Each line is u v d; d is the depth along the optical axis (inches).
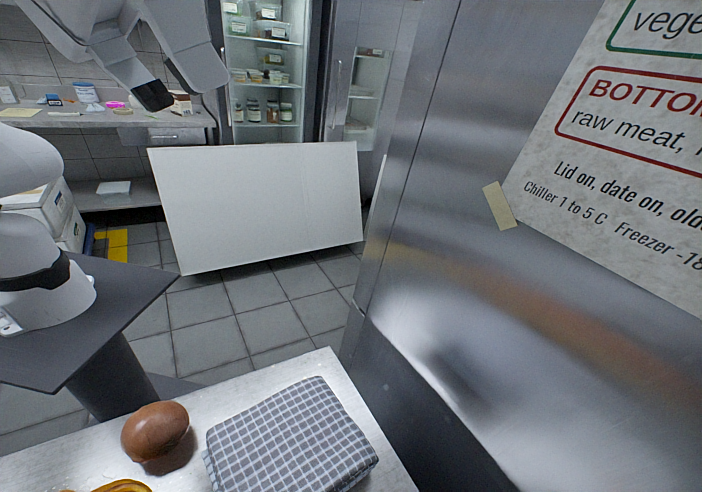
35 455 15.49
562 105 8.78
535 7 8.85
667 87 6.93
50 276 22.22
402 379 19.93
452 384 15.72
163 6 4.38
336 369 21.39
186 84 5.34
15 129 19.08
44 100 73.78
